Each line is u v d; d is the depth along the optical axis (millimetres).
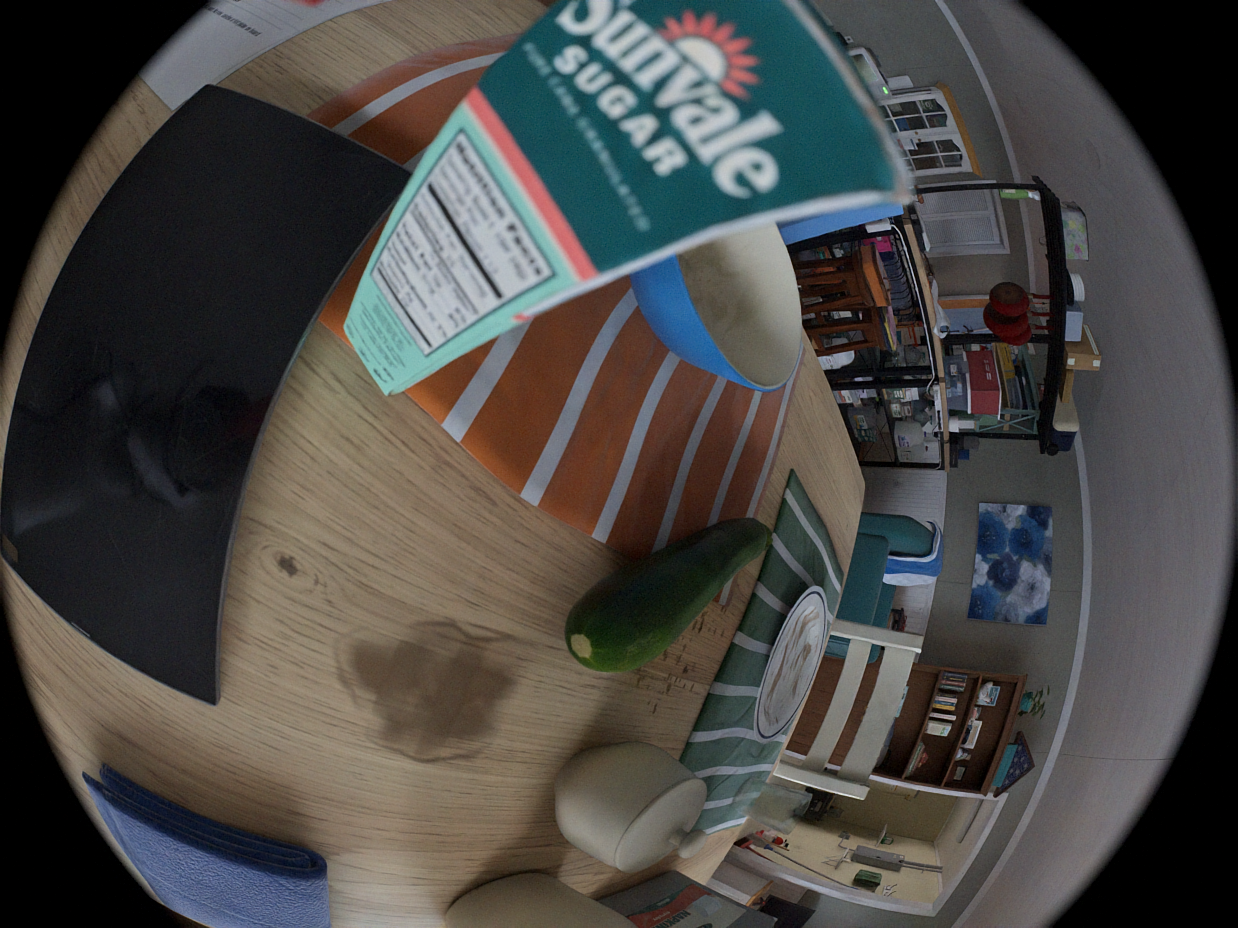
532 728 204
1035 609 1629
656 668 275
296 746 113
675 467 274
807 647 474
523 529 201
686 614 204
